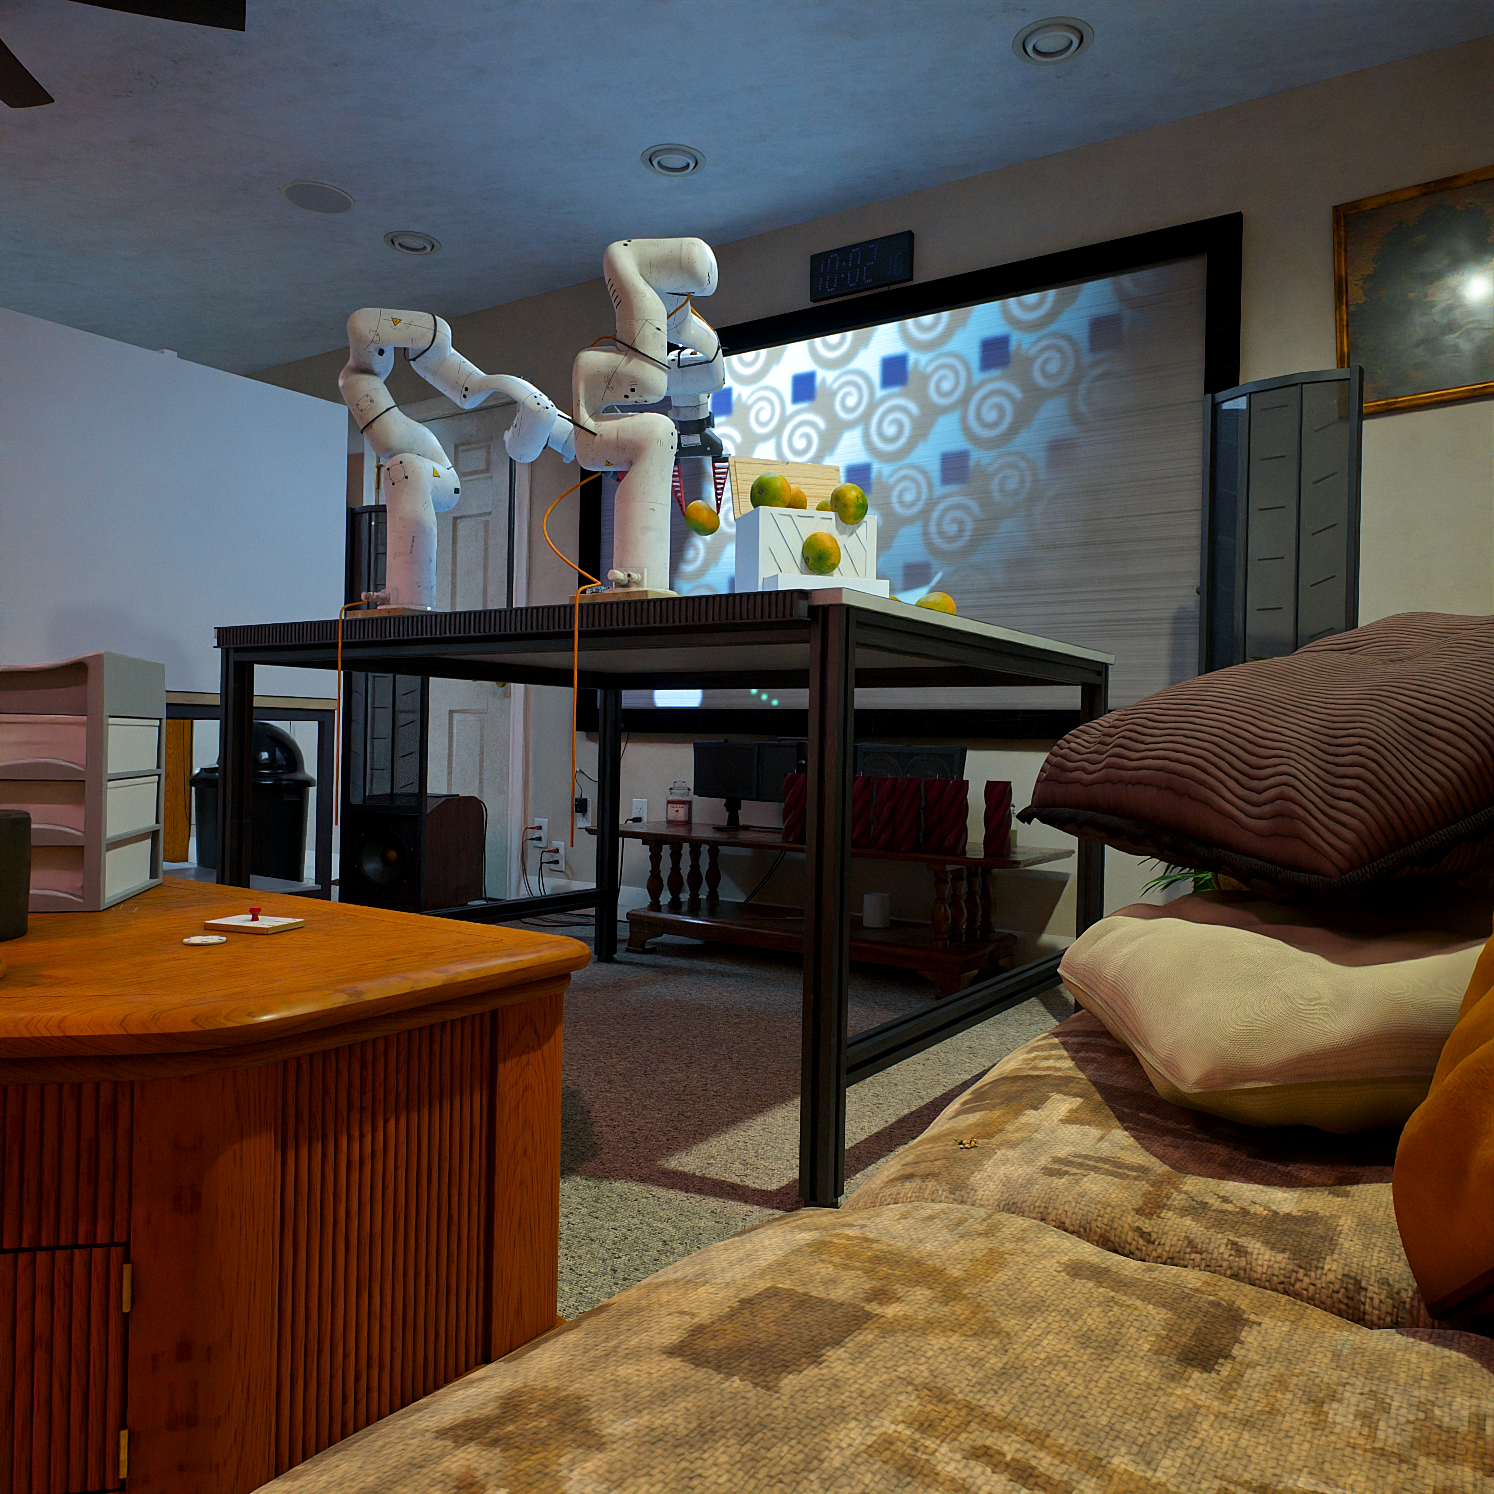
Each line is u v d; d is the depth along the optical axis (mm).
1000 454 3522
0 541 2696
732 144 3437
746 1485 363
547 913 3286
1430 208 2890
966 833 3100
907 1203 623
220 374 3123
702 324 2195
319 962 1061
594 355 1913
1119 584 3316
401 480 2238
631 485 1921
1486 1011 549
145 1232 873
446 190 3765
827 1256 543
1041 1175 663
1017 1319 478
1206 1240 589
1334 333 3023
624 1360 442
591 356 1913
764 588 2143
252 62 3067
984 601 3546
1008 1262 533
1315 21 2802
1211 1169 679
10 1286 857
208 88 3195
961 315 3598
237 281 4563
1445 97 2889
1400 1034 674
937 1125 818
